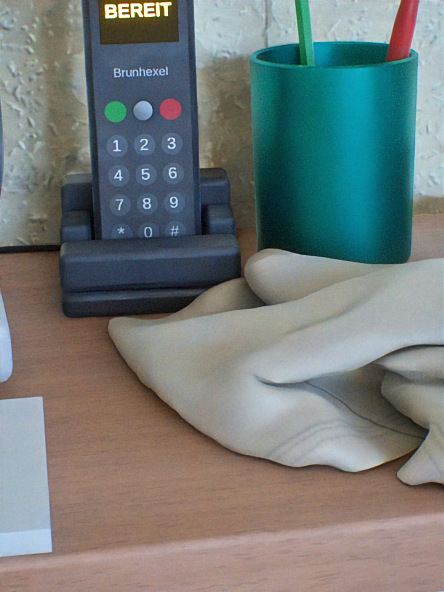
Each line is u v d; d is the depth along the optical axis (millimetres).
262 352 493
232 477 468
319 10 749
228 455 485
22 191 750
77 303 621
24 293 661
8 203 750
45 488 446
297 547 433
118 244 627
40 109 738
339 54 707
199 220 645
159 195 637
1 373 540
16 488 446
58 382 553
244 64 751
